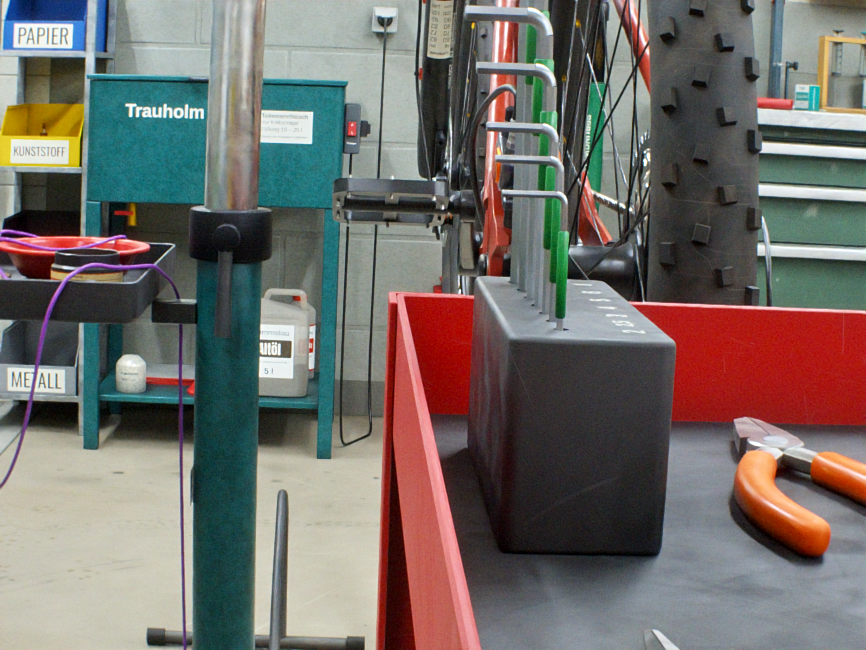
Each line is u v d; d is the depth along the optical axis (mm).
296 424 4420
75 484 3659
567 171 1470
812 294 3933
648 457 484
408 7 4407
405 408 536
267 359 4062
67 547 3170
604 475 484
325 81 3893
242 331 1478
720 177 825
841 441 664
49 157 4047
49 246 1603
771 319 692
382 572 672
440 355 687
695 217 824
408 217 1493
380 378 4552
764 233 1134
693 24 843
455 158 2687
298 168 3925
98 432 4014
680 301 827
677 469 604
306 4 4391
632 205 1201
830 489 578
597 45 4053
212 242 1455
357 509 3582
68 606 2816
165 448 4062
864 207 3909
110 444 4071
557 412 481
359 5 4399
